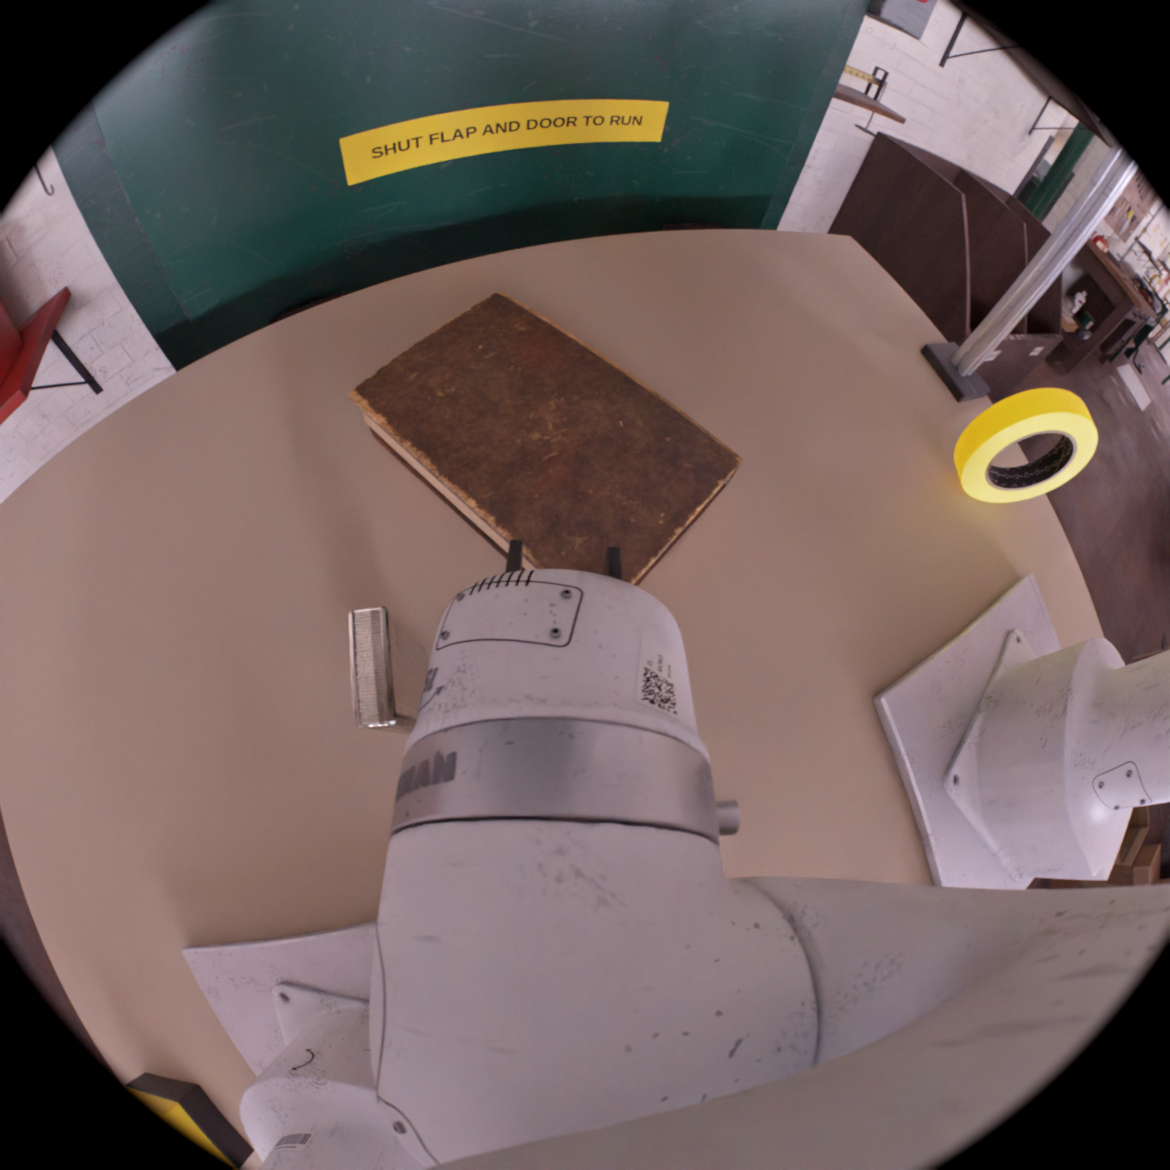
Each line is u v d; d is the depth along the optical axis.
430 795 0.087
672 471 0.236
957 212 0.791
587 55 0.247
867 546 0.270
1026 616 0.257
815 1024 0.057
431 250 0.404
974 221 1.049
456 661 0.122
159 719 0.194
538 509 0.222
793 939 0.074
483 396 0.240
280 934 0.168
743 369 0.306
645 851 0.077
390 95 0.230
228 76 0.137
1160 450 2.124
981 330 0.289
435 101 0.252
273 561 0.232
